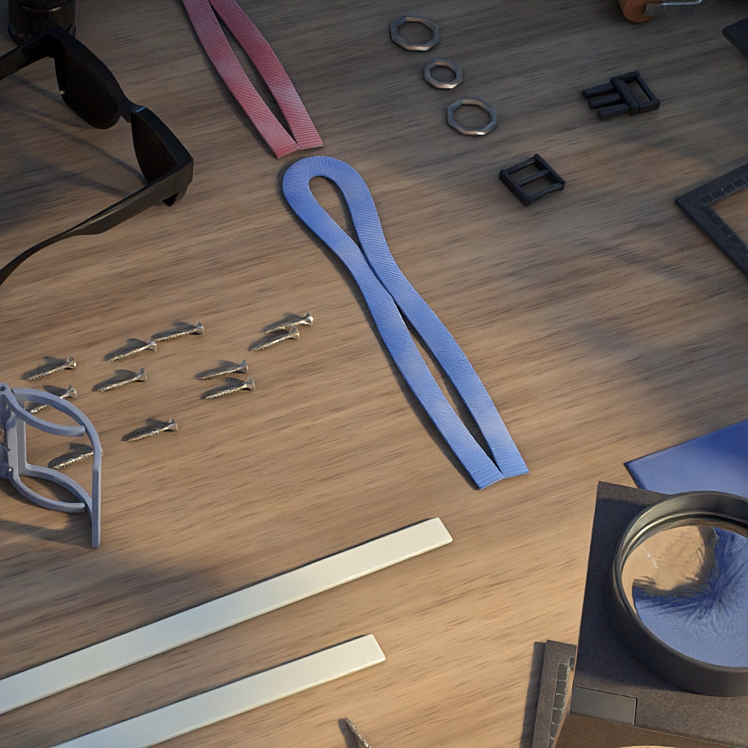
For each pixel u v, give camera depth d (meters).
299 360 1.357
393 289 1.396
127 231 1.401
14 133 1.438
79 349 1.339
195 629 1.227
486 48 1.546
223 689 1.207
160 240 1.400
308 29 1.534
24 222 1.394
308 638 1.239
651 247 1.453
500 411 1.354
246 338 1.362
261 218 1.423
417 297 1.395
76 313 1.356
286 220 1.425
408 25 1.550
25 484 1.275
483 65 1.536
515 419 1.352
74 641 1.217
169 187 1.369
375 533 1.287
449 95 1.513
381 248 1.416
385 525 1.292
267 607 1.242
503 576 1.281
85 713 1.192
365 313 1.387
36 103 1.457
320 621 1.246
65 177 1.421
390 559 1.273
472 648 1.249
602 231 1.456
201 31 1.514
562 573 1.288
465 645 1.250
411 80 1.517
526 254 1.435
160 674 1.212
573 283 1.425
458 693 1.230
